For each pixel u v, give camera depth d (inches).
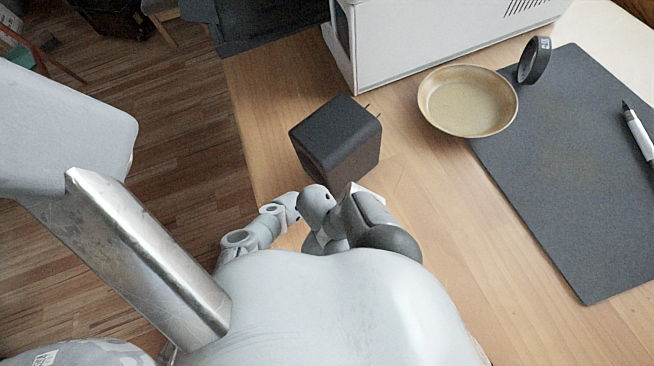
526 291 12.98
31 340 43.99
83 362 14.21
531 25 18.92
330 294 2.19
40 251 50.66
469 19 16.52
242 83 21.27
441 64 19.47
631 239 13.18
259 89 20.76
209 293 2.03
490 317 12.73
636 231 13.29
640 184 14.18
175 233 48.62
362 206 3.83
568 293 12.72
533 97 17.18
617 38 18.43
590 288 12.56
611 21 19.11
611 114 16.02
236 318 2.06
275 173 17.49
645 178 14.27
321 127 12.85
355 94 18.87
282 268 2.40
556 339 12.07
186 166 54.47
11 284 48.61
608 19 19.22
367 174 16.62
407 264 2.45
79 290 46.48
